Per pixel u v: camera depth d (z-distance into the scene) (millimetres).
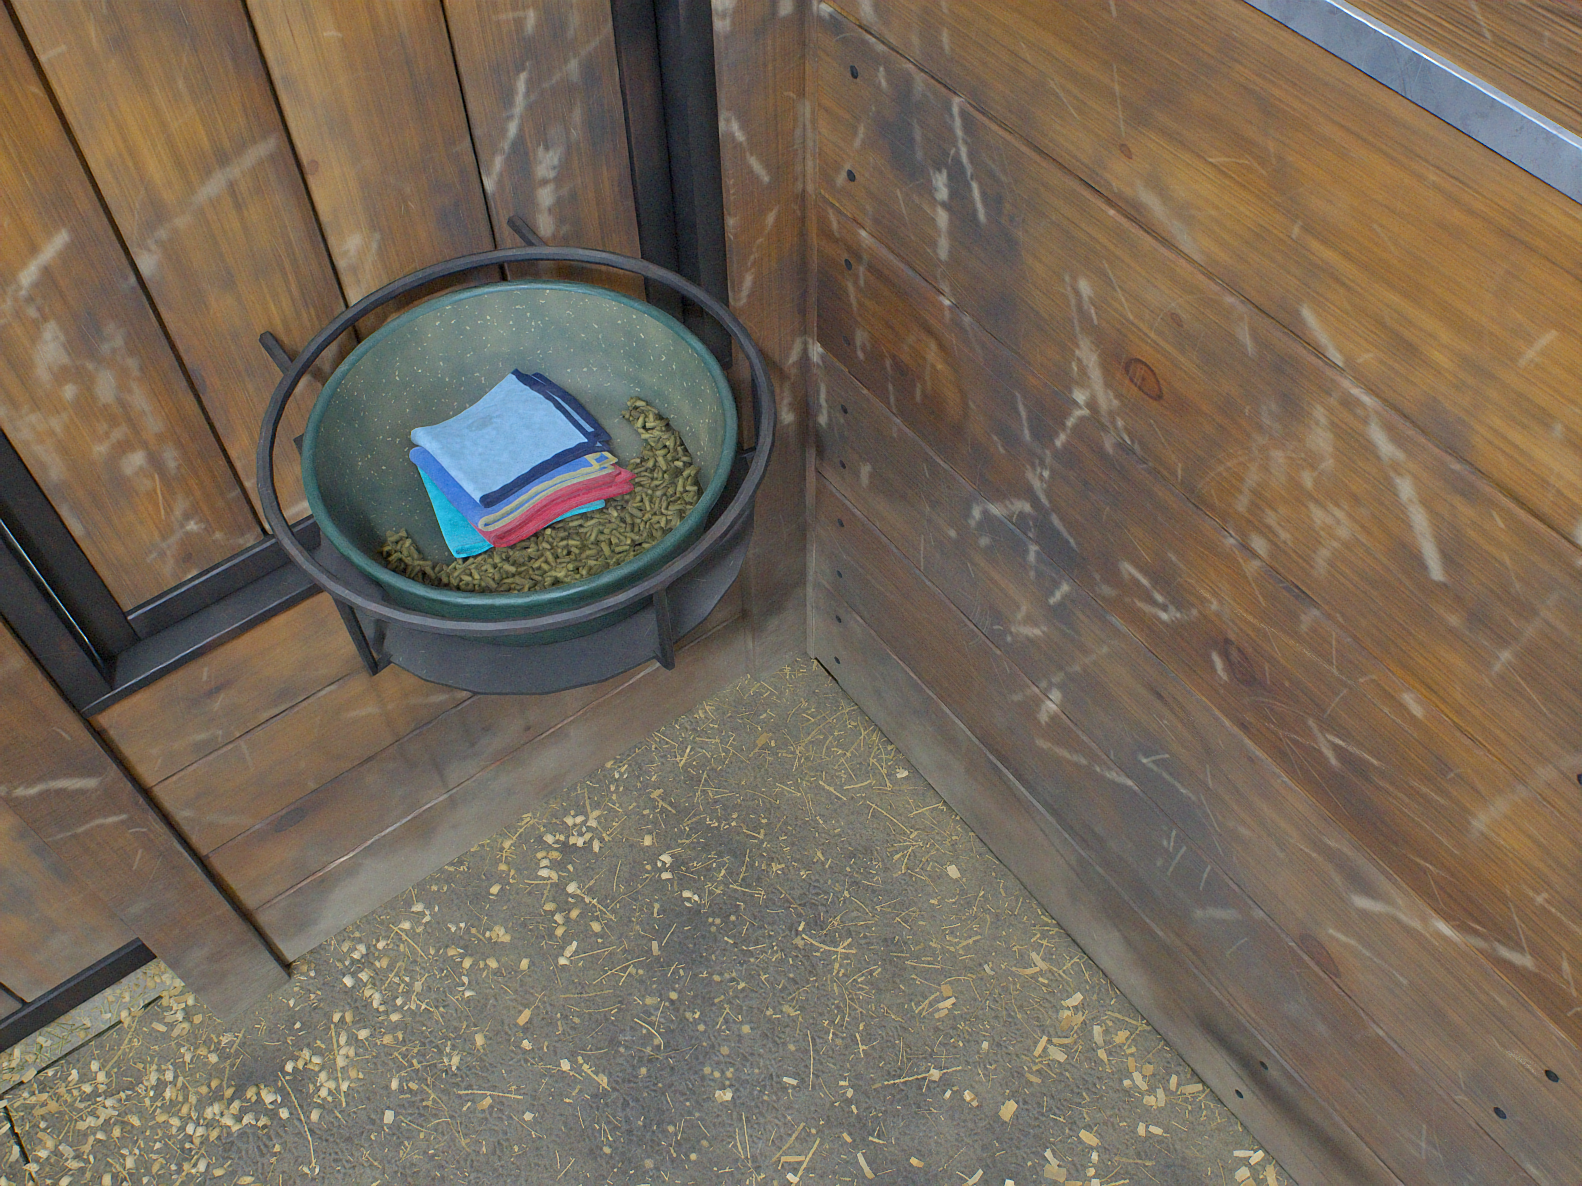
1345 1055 1280
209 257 1006
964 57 1012
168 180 947
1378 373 844
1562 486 774
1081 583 1248
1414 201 760
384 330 1088
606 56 1107
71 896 1469
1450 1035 1127
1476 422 802
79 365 998
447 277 1156
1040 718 1445
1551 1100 1058
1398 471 871
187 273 1004
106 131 898
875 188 1198
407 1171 1522
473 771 1631
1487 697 905
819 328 1411
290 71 950
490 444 1091
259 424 1136
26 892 1421
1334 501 932
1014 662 1440
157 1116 1552
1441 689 937
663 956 1664
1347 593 967
